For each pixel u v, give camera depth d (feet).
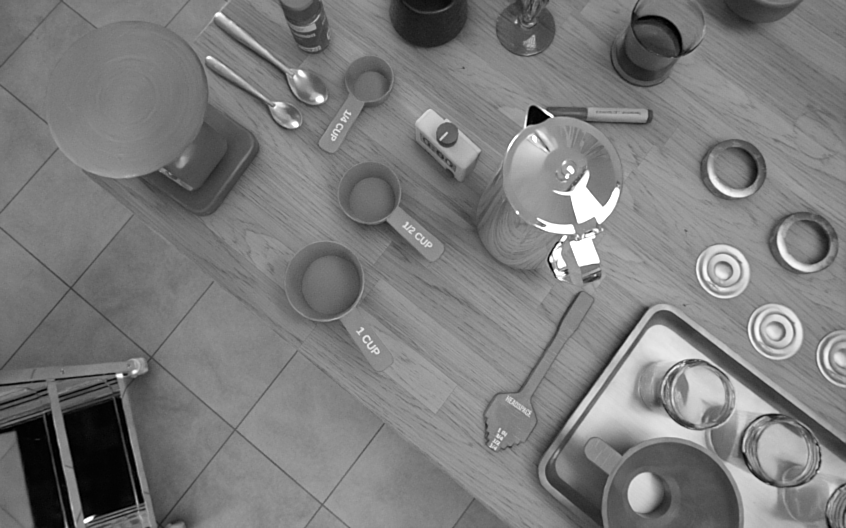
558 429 2.207
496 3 2.464
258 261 2.319
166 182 2.298
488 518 5.000
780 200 2.321
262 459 5.102
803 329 2.240
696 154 2.354
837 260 2.283
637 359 2.236
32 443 3.827
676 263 2.291
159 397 5.194
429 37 2.355
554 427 2.208
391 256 2.314
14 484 3.791
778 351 2.231
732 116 2.375
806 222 2.307
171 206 2.358
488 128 2.384
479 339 2.261
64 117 1.826
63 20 5.741
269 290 2.302
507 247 2.033
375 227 2.332
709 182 2.302
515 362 2.246
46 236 5.425
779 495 2.155
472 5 2.465
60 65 1.849
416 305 2.284
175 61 1.847
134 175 1.790
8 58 5.691
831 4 2.439
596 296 2.277
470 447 2.202
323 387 5.184
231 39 2.460
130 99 1.831
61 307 5.326
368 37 2.451
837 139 2.354
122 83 1.839
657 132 2.370
